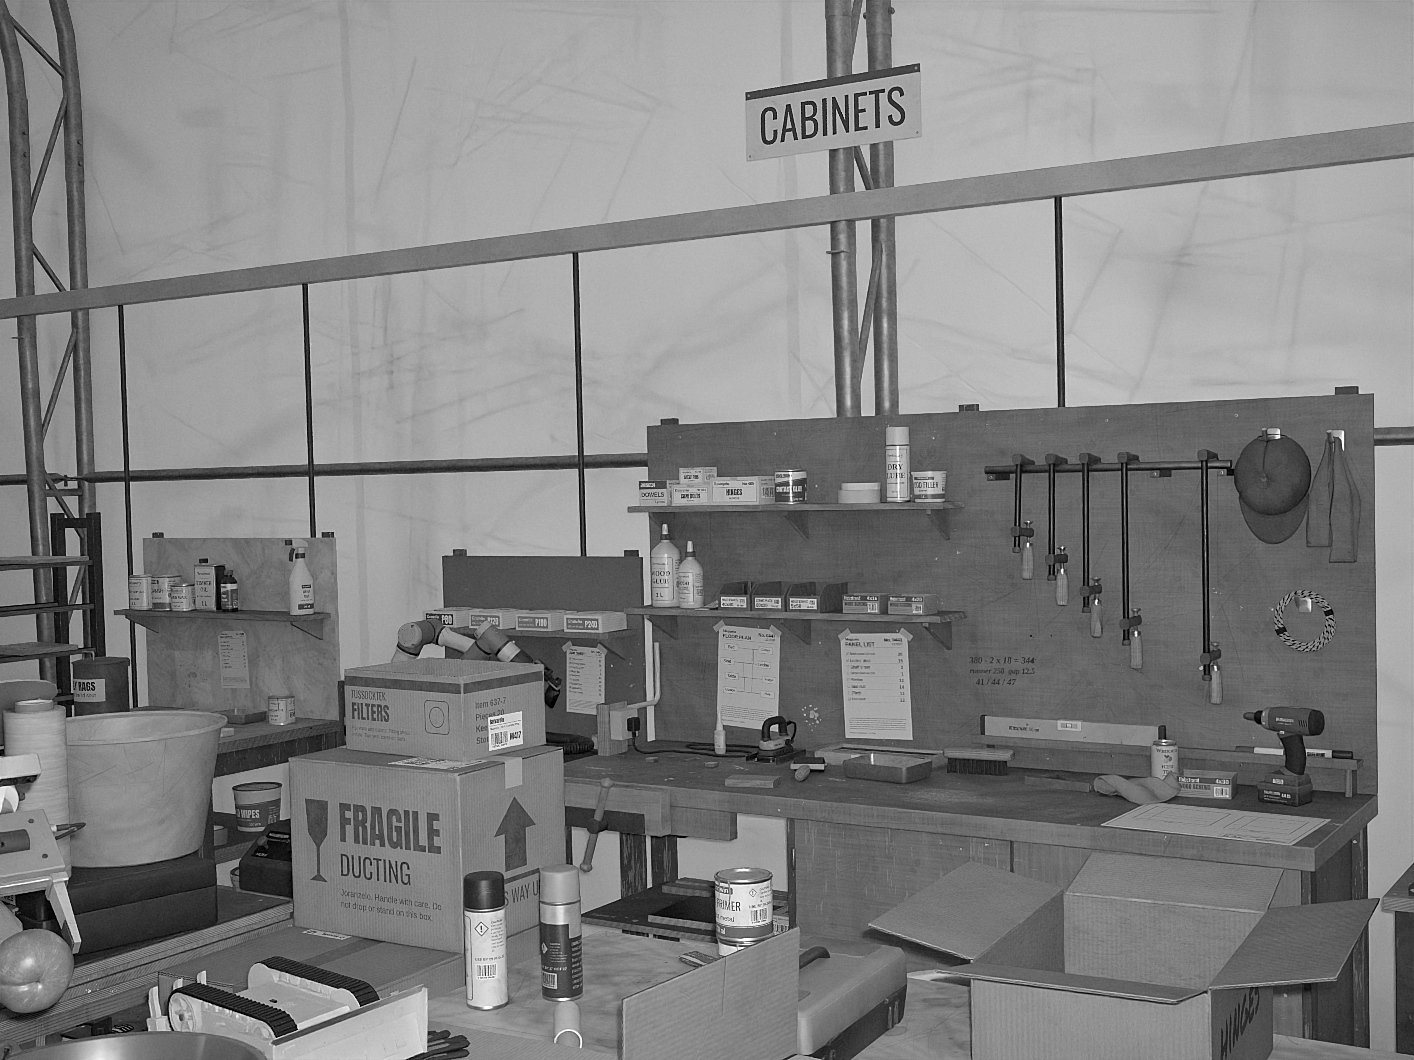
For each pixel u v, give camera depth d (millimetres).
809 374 5251
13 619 7472
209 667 6231
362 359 6272
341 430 6344
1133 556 4323
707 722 5050
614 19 5594
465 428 6014
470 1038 2418
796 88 4826
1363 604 4025
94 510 7095
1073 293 4777
